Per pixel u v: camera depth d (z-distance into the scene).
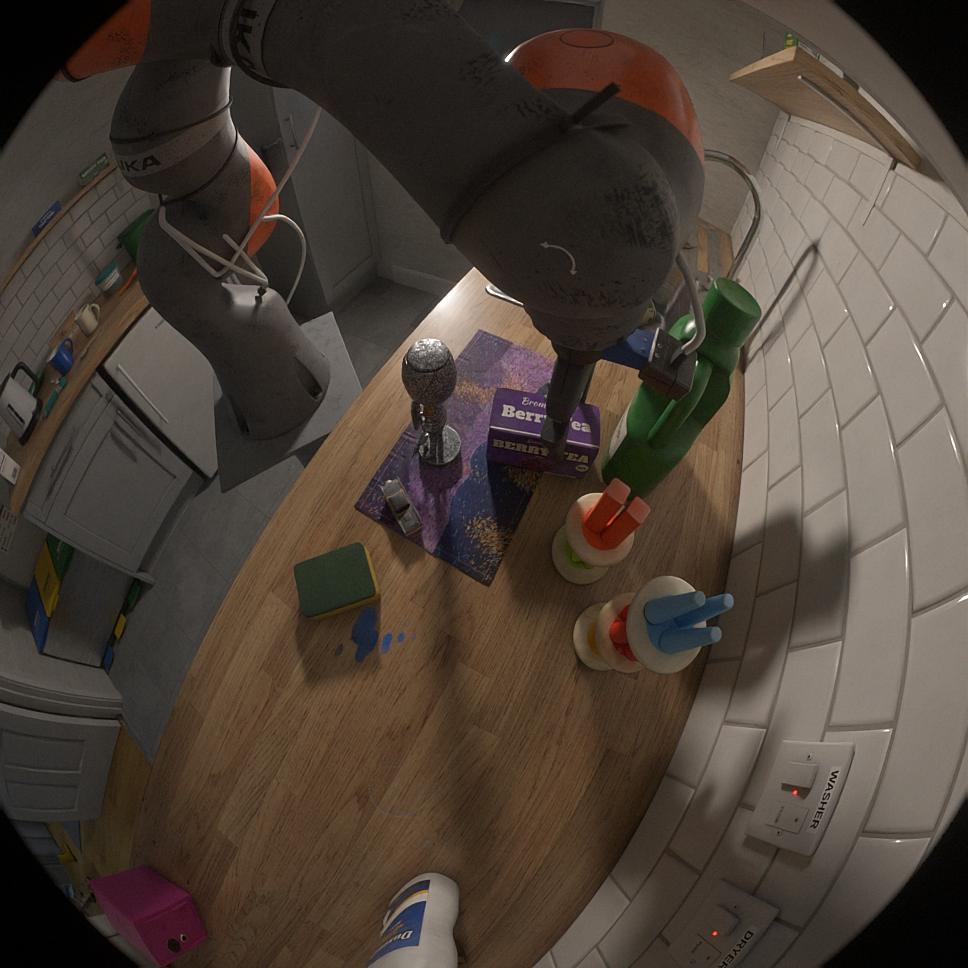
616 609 0.334
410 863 0.270
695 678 0.375
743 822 0.160
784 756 0.163
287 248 1.460
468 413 0.526
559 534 0.445
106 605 0.977
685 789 0.265
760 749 0.205
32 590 0.617
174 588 1.209
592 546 0.361
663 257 0.118
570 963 0.152
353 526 0.450
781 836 0.107
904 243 0.122
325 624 0.395
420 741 0.344
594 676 0.381
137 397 0.875
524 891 0.254
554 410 0.309
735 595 0.388
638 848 0.256
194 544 1.306
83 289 0.696
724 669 0.334
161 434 1.495
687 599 0.209
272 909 0.195
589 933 0.185
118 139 0.090
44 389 0.578
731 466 0.511
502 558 0.440
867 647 0.141
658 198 0.096
